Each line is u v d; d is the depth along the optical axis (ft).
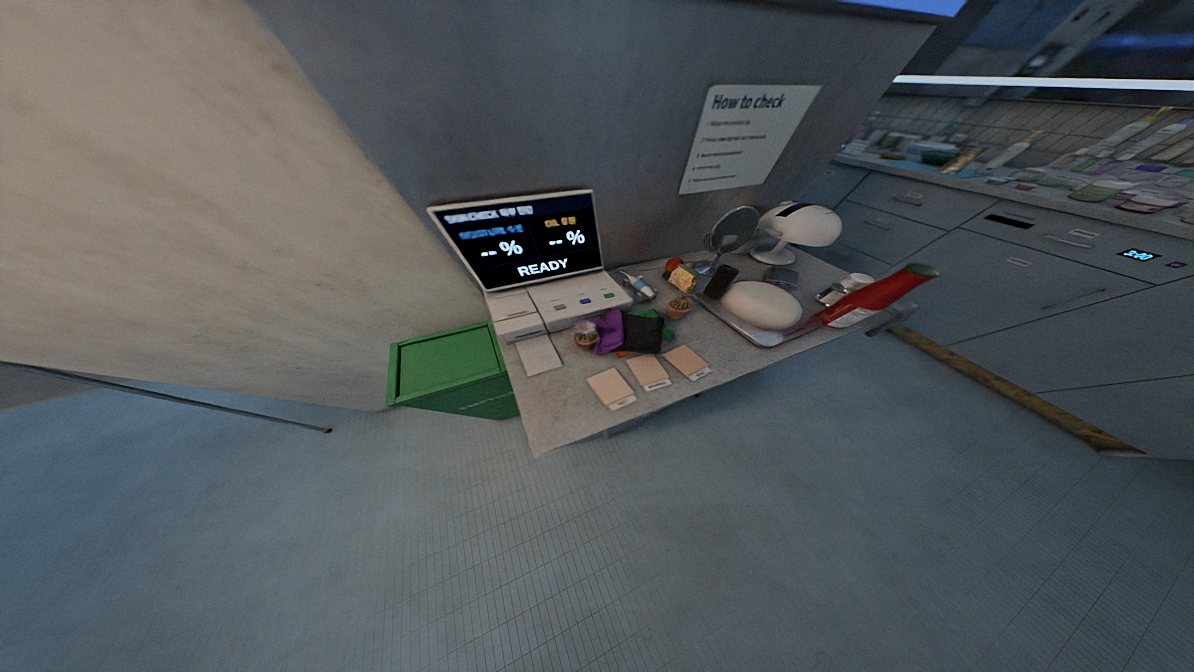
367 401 3.267
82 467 3.112
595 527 2.781
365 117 0.987
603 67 1.111
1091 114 3.250
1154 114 2.883
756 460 3.291
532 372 1.567
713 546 2.684
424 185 1.261
